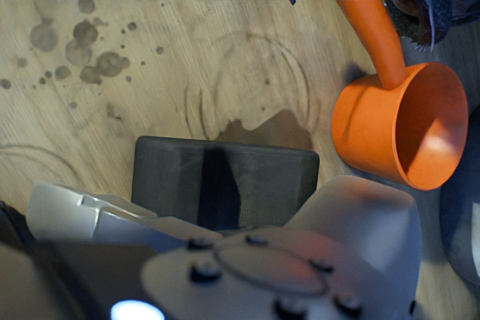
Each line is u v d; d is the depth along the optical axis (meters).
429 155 0.310
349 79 0.312
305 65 0.287
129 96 0.224
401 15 0.292
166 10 0.230
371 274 0.079
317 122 0.299
